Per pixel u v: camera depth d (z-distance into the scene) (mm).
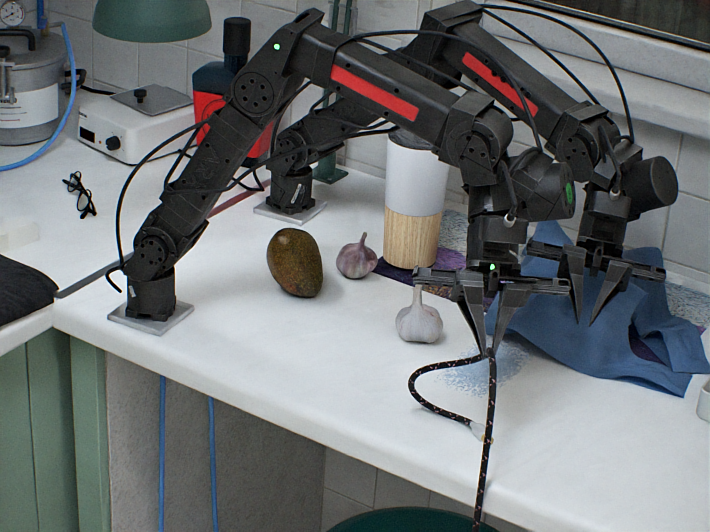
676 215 1957
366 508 2500
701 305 1908
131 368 1904
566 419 1634
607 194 1619
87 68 2470
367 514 2106
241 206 2083
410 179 1864
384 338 1771
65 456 1967
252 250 1959
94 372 1840
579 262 1663
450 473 1533
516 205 1391
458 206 2138
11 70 2136
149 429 1988
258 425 2263
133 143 2161
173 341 1727
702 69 1932
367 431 1585
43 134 2239
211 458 2098
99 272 1870
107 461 1923
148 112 2198
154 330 1732
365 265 1887
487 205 1522
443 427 1602
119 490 1968
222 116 1592
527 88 1728
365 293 1872
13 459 1864
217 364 1687
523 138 2046
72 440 1970
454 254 1991
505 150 1558
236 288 1859
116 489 1960
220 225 2022
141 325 1739
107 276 1753
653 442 1602
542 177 1500
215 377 1675
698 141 1897
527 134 2040
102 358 1841
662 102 1893
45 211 2023
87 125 2220
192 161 1631
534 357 1755
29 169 2151
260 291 1856
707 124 1848
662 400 1685
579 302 1655
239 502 2287
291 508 2459
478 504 1510
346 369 1699
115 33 1649
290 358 1712
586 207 1717
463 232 2057
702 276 1970
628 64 1992
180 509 2130
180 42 2330
